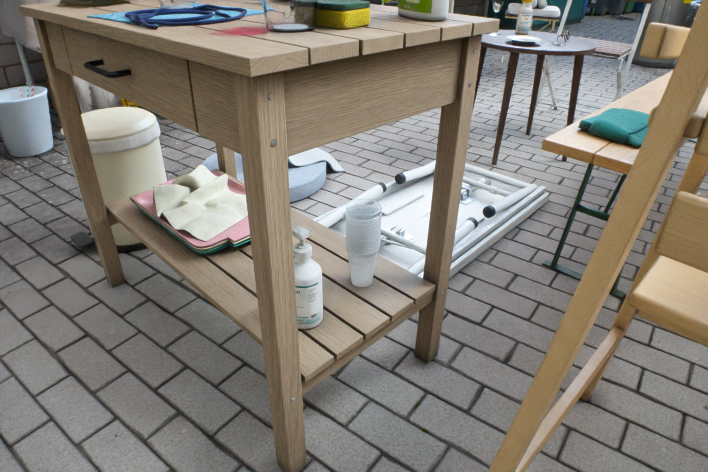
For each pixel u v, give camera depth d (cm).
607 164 105.4
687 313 45.6
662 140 37.6
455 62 79.0
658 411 102.8
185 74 64.4
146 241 116.1
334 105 63.3
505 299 136.7
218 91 59.9
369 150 234.3
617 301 136.0
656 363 115.2
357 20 66.1
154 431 98.2
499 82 356.3
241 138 57.9
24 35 227.9
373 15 79.2
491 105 303.8
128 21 71.8
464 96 82.7
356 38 59.1
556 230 170.2
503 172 213.4
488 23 76.3
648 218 178.8
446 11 73.3
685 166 223.6
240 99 55.0
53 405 102.8
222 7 82.6
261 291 69.0
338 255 112.1
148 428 98.6
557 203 188.4
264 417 101.7
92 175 122.9
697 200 37.9
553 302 135.6
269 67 50.3
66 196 189.6
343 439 97.4
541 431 69.3
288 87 56.9
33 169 212.8
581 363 115.5
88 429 97.9
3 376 109.3
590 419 101.4
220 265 107.8
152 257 153.1
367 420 101.4
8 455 91.8
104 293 137.0
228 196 127.7
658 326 126.9
